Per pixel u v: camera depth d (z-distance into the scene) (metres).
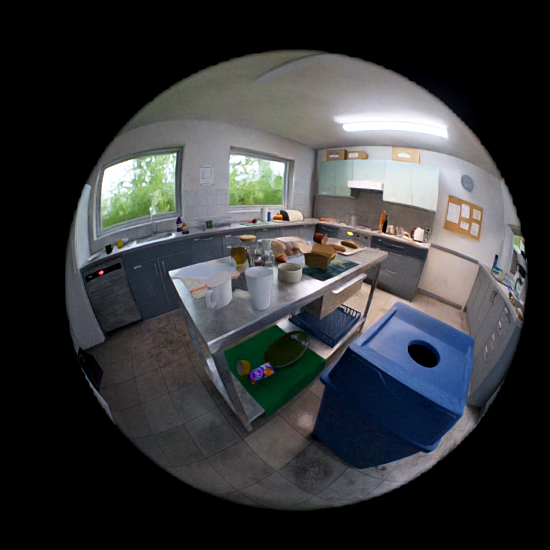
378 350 0.494
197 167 1.845
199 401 0.936
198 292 0.600
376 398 0.385
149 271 1.449
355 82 0.753
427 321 0.592
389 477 0.402
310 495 0.385
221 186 2.222
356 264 1.007
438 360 0.437
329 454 0.681
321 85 0.922
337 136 2.327
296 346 1.294
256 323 0.500
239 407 0.634
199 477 0.372
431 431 0.238
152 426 0.598
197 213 2.120
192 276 0.721
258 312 0.528
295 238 1.141
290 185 3.231
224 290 0.519
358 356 0.438
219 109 1.319
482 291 1.427
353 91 0.935
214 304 0.502
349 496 0.324
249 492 0.372
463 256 1.947
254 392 0.910
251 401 0.852
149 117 0.774
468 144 0.803
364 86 0.784
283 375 1.048
